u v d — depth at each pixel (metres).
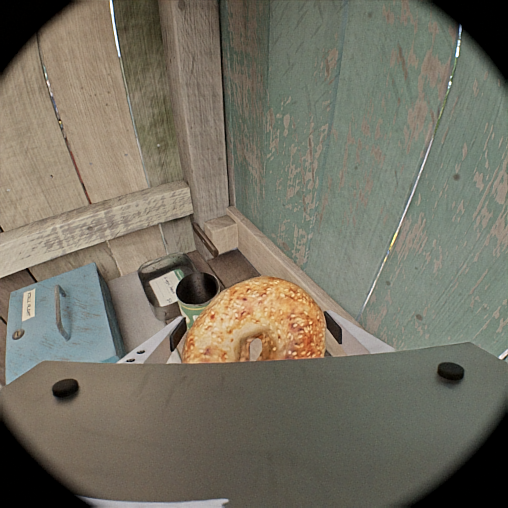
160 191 0.558
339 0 0.222
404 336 0.307
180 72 0.410
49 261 0.540
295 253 0.456
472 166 0.187
